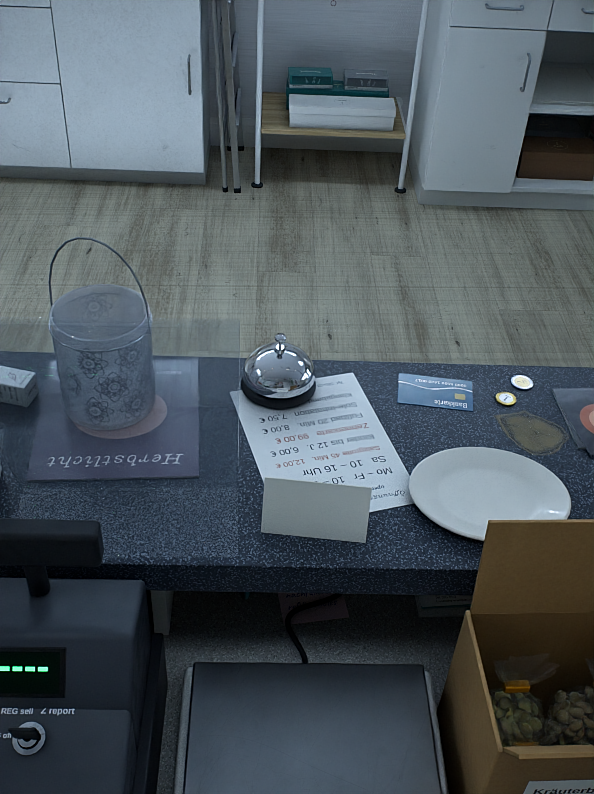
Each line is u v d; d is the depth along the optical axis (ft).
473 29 9.836
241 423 3.141
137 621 2.468
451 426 3.185
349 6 11.311
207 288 9.744
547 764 2.366
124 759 2.326
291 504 2.721
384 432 3.141
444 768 2.688
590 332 9.460
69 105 10.651
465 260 10.454
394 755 2.658
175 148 11.031
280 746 2.662
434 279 10.106
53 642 2.387
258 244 10.502
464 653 2.649
